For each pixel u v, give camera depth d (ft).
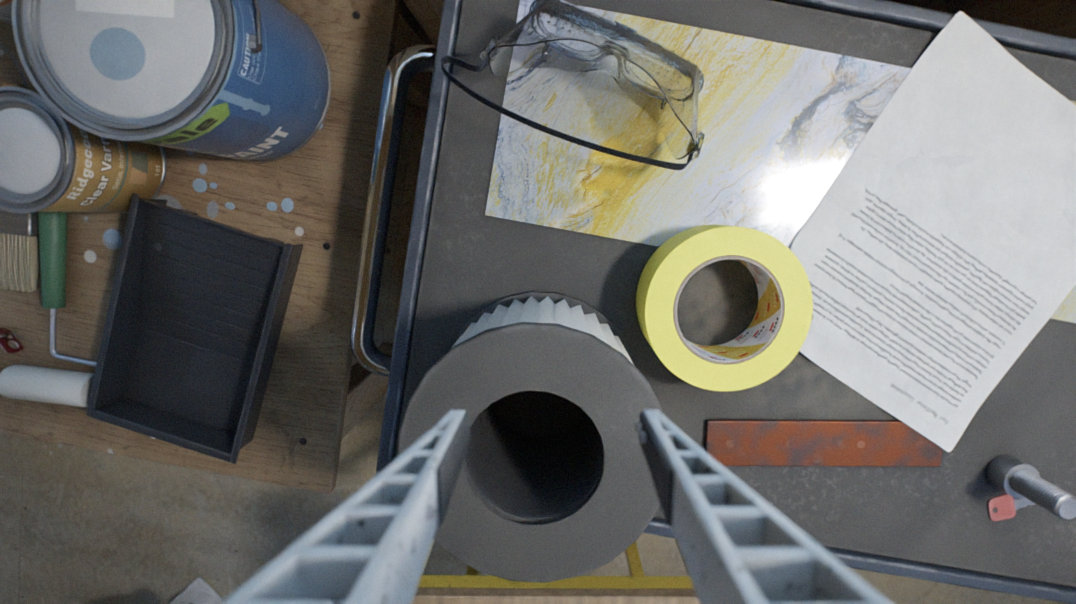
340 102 1.991
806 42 1.435
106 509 5.064
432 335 1.558
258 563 5.115
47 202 1.650
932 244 1.494
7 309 2.118
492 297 1.541
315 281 2.083
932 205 1.480
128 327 2.058
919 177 1.470
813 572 0.261
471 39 1.448
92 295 2.104
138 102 1.407
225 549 5.102
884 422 1.555
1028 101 1.438
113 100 1.407
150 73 1.396
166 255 2.002
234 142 1.677
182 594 5.054
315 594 0.267
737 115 1.458
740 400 1.570
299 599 0.266
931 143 1.458
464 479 1.110
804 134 1.462
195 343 2.115
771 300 1.428
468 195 1.504
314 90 1.866
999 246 1.491
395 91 1.709
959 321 1.524
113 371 2.052
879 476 1.594
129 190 1.903
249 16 1.454
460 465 0.445
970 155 1.460
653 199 1.492
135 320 2.084
